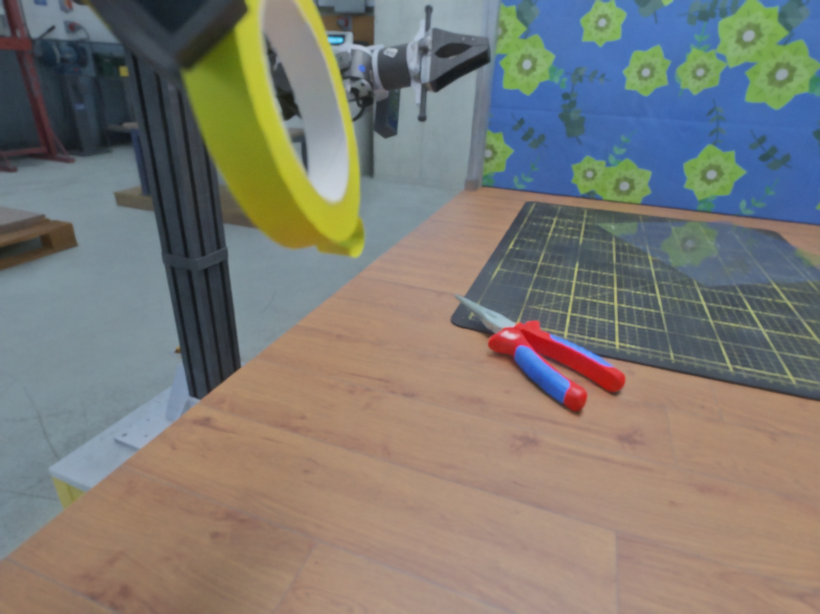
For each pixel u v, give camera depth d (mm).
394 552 278
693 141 963
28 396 1644
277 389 411
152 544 276
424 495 315
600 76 974
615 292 613
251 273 2658
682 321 547
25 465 1371
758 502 321
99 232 3167
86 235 3106
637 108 973
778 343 510
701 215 984
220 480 320
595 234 830
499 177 1121
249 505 303
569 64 984
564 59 984
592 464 346
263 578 261
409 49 664
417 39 692
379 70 681
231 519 293
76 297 2318
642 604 256
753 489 331
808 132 895
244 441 353
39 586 252
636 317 552
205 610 244
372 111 5010
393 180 4856
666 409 406
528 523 299
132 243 3007
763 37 865
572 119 1021
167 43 126
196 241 656
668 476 338
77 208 3632
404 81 685
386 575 265
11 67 4991
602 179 1047
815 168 912
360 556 275
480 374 442
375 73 685
